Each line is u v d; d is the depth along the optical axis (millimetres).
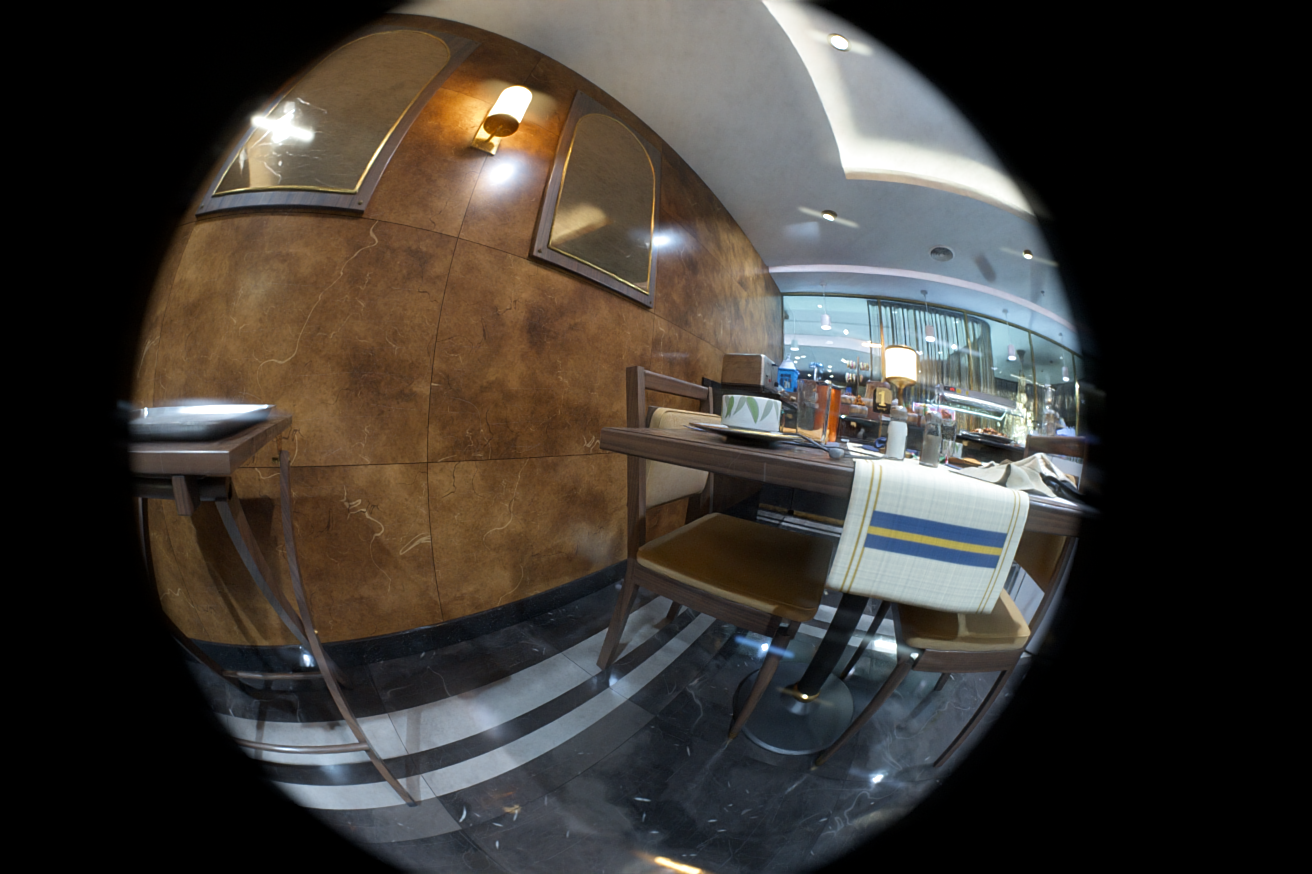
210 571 201
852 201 1216
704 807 277
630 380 727
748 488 1549
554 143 788
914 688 387
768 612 487
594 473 1190
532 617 1023
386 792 170
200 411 170
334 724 276
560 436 1048
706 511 1004
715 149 1231
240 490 326
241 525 142
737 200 1721
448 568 788
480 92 506
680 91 803
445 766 328
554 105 722
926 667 222
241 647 210
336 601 521
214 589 197
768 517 1759
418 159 496
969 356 1545
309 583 465
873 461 298
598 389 1148
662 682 743
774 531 815
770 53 360
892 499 199
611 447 440
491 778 336
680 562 635
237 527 131
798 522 2316
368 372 579
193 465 70
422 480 719
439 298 679
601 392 1161
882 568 199
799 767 322
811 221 1666
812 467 265
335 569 530
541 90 653
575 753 462
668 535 786
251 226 206
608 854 158
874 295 2343
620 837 210
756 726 503
